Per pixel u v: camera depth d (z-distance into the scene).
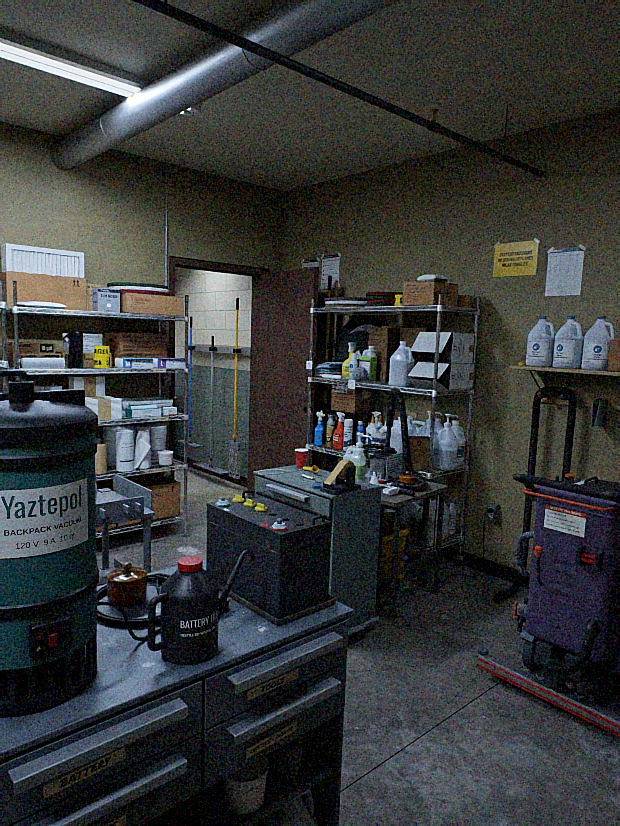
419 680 2.754
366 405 4.561
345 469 3.009
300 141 4.009
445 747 2.304
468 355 3.900
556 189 3.543
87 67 2.898
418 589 3.764
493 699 2.626
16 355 3.609
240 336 6.061
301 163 4.515
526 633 2.811
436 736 2.367
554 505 2.464
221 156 4.409
